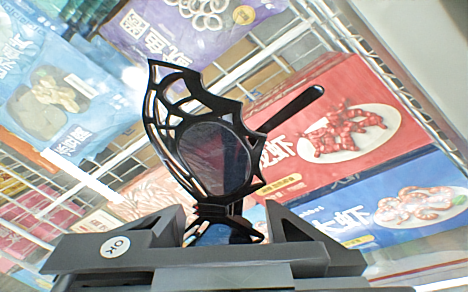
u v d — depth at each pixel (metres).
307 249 0.079
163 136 0.118
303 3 0.316
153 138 0.119
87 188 0.572
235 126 0.111
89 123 0.334
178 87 0.388
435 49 0.097
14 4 0.315
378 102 0.248
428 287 0.291
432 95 0.105
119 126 0.355
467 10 0.089
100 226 0.441
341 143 0.278
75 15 0.326
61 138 0.356
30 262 0.508
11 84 0.387
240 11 0.302
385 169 0.291
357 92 0.246
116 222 0.428
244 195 0.120
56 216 0.512
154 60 0.112
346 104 0.254
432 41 0.096
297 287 0.076
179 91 0.390
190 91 0.111
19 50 0.346
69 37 0.372
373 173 0.298
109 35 0.359
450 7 0.089
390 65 0.112
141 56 0.367
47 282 0.504
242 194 0.120
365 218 0.330
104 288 0.080
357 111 0.256
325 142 0.280
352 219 0.334
